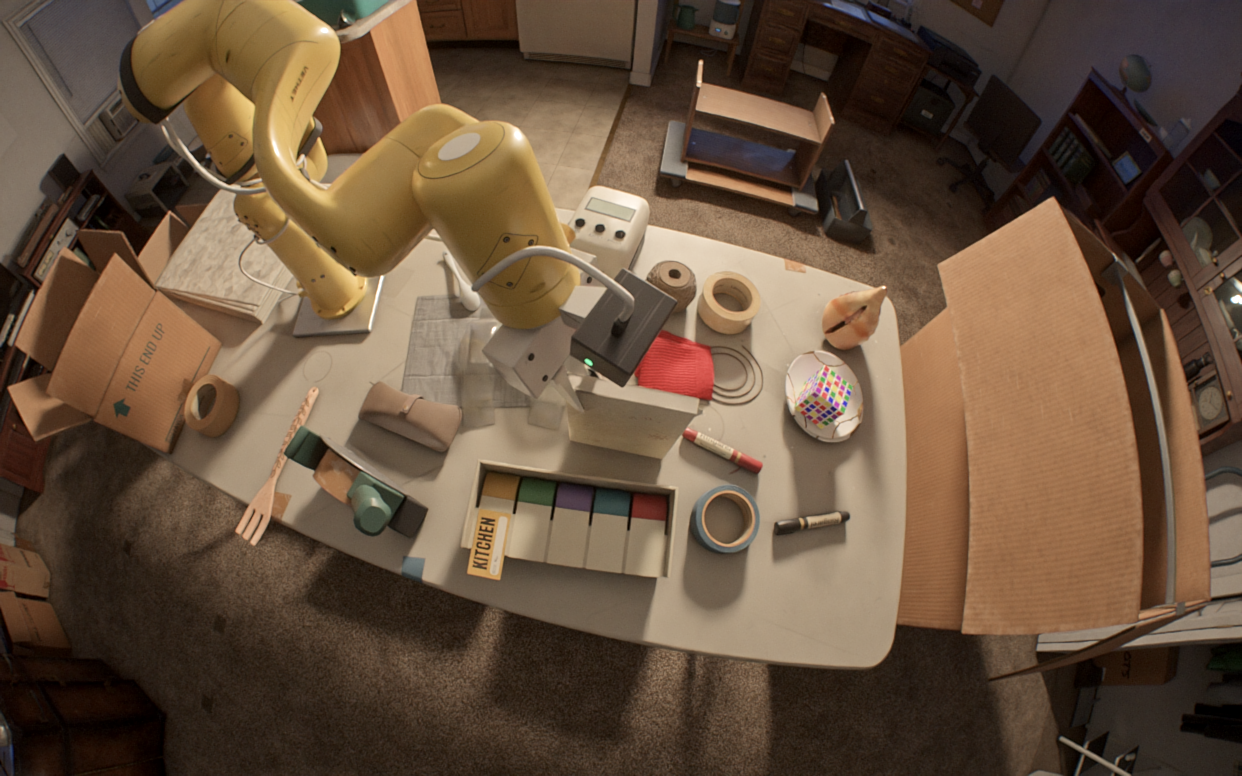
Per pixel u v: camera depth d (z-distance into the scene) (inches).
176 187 83.54
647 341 10.82
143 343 21.07
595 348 10.69
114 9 34.05
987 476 16.56
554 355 14.23
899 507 24.21
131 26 43.73
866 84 77.74
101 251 19.41
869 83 77.11
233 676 42.21
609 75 92.00
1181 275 18.78
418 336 28.99
